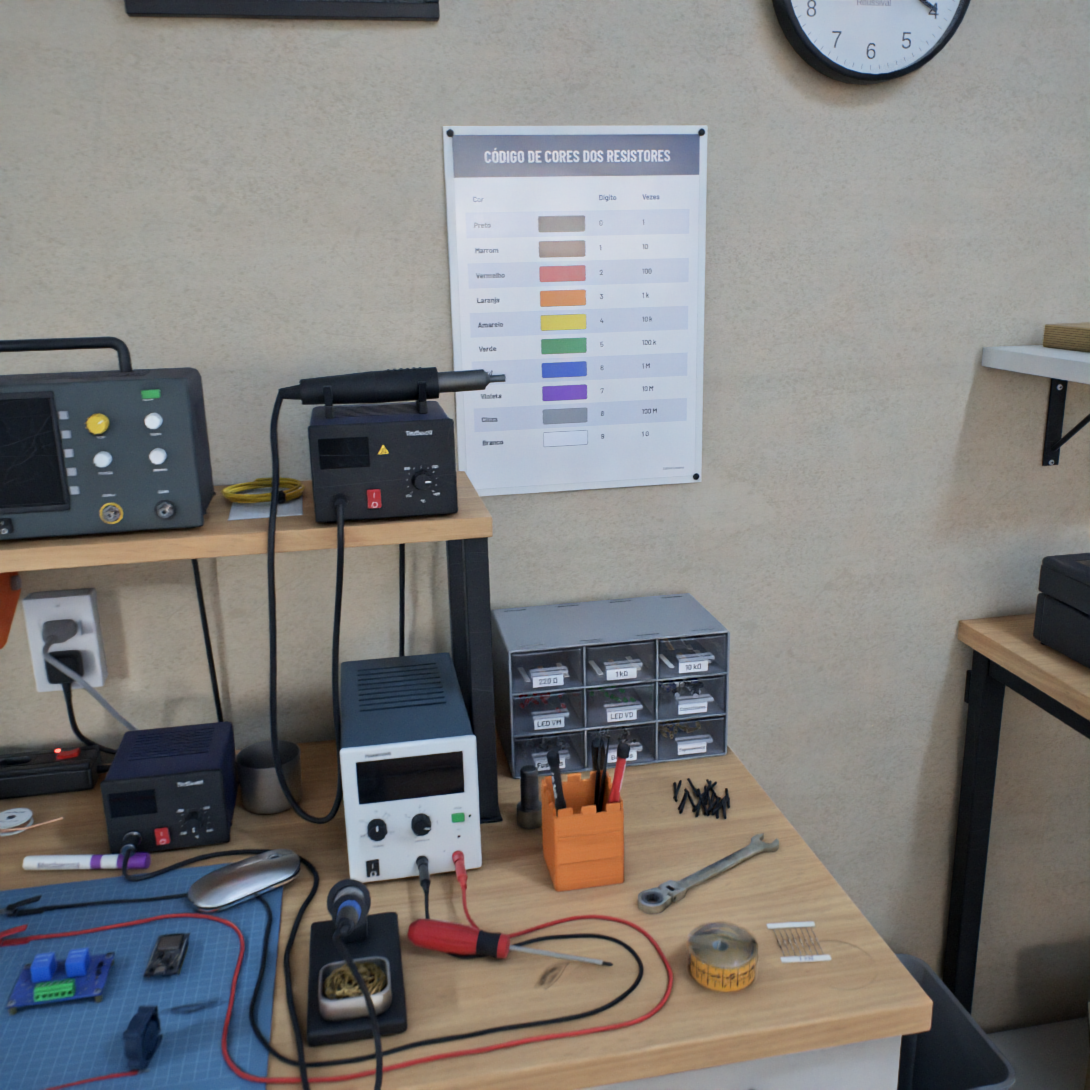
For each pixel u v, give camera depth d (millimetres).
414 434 1029
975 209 1358
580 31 1210
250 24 1144
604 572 1392
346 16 1144
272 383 1247
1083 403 1462
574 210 1257
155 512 1018
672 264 1296
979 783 1542
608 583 1397
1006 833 1635
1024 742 1596
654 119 1251
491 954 925
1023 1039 1707
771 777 1526
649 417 1342
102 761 1328
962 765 1585
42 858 1084
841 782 1551
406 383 1073
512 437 1315
